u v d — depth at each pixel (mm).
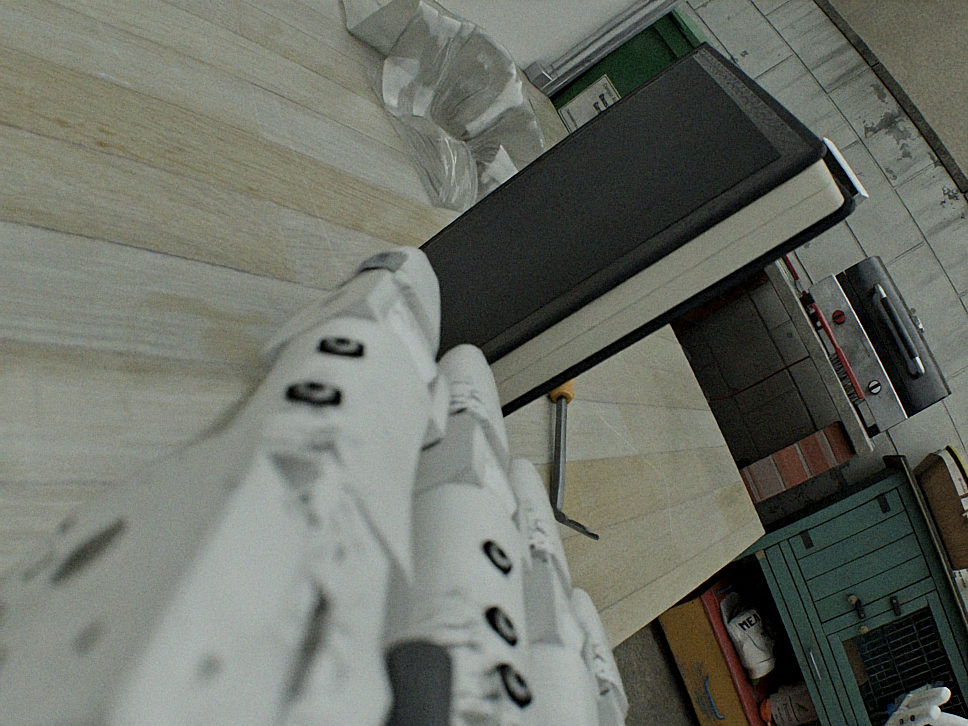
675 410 695
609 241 145
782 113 131
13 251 188
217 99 323
